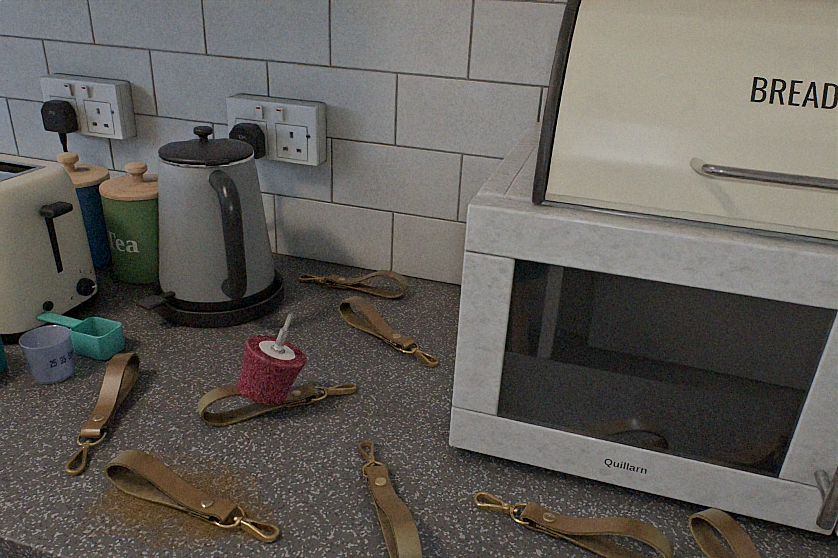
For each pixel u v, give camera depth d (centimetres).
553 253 54.5
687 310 53.9
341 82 95.0
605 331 56.8
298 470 63.8
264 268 90.5
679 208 52.1
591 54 53.2
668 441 59.2
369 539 56.5
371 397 75.0
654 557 55.4
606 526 55.2
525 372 60.7
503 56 87.0
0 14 107.4
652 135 51.5
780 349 52.9
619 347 57.0
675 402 57.5
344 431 69.4
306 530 57.1
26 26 106.9
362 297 97.4
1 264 77.1
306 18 92.7
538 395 61.3
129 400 72.4
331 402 73.8
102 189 93.3
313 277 101.1
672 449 59.4
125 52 103.4
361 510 59.5
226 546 55.1
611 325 56.4
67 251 84.7
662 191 52.1
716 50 51.2
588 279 55.3
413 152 96.0
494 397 61.9
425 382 78.3
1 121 116.2
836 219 49.2
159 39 100.8
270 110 96.4
